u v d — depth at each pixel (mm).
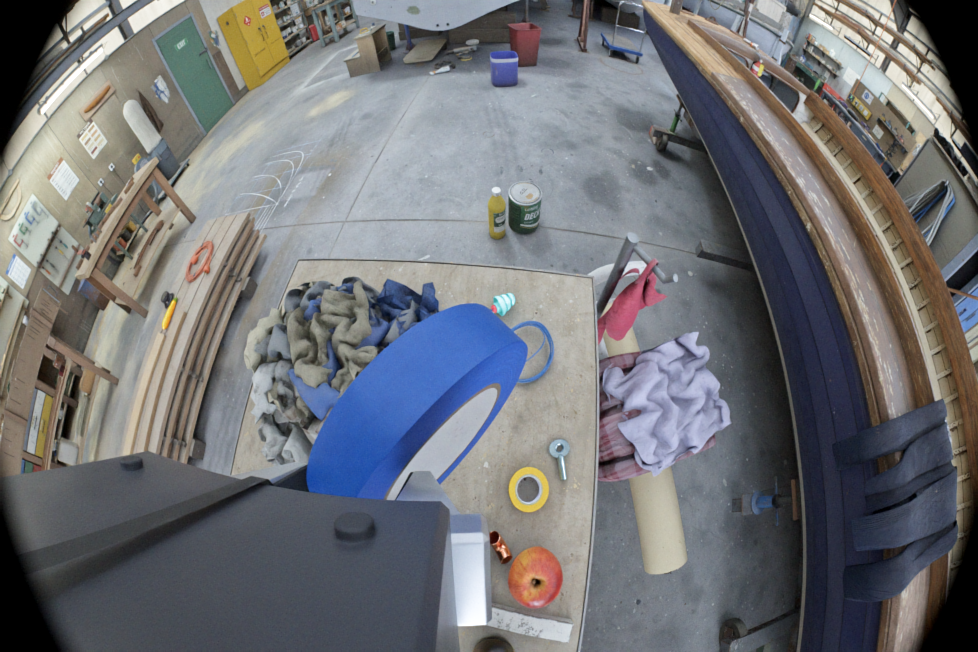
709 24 1251
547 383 425
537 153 1822
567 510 353
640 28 3969
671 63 1168
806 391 458
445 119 2081
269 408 373
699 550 862
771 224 567
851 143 790
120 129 1444
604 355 610
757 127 526
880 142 1252
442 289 498
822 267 379
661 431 493
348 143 2063
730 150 729
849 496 252
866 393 241
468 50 2849
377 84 2606
